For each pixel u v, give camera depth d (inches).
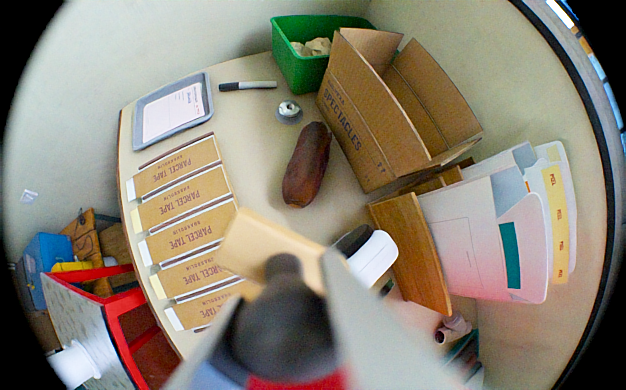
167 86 11.37
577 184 3.39
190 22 8.87
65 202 12.92
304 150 10.59
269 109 13.51
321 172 11.10
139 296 11.38
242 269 2.87
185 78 11.83
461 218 6.87
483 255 5.71
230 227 2.76
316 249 3.20
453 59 9.68
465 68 9.20
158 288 8.33
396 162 8.88
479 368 9.81
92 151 12.48
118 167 9.96
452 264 7.52
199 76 12.38
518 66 5.15
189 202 10.03
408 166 8.07
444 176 11.12
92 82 6.49
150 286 8.92
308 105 14.24
